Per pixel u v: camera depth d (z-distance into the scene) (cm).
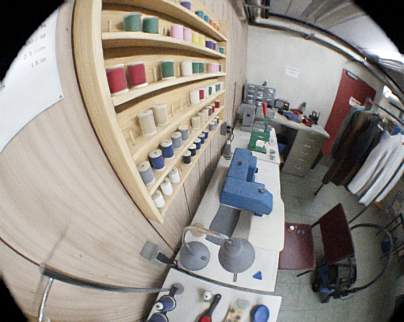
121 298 25.2
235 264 31.2
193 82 38.7
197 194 82.6
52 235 9.8
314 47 96.3
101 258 20.0
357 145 77.3
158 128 26.1
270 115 127.0
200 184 83.9
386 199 132.4
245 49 132.3
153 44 15.9
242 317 37.2
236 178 62.1
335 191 180.1
